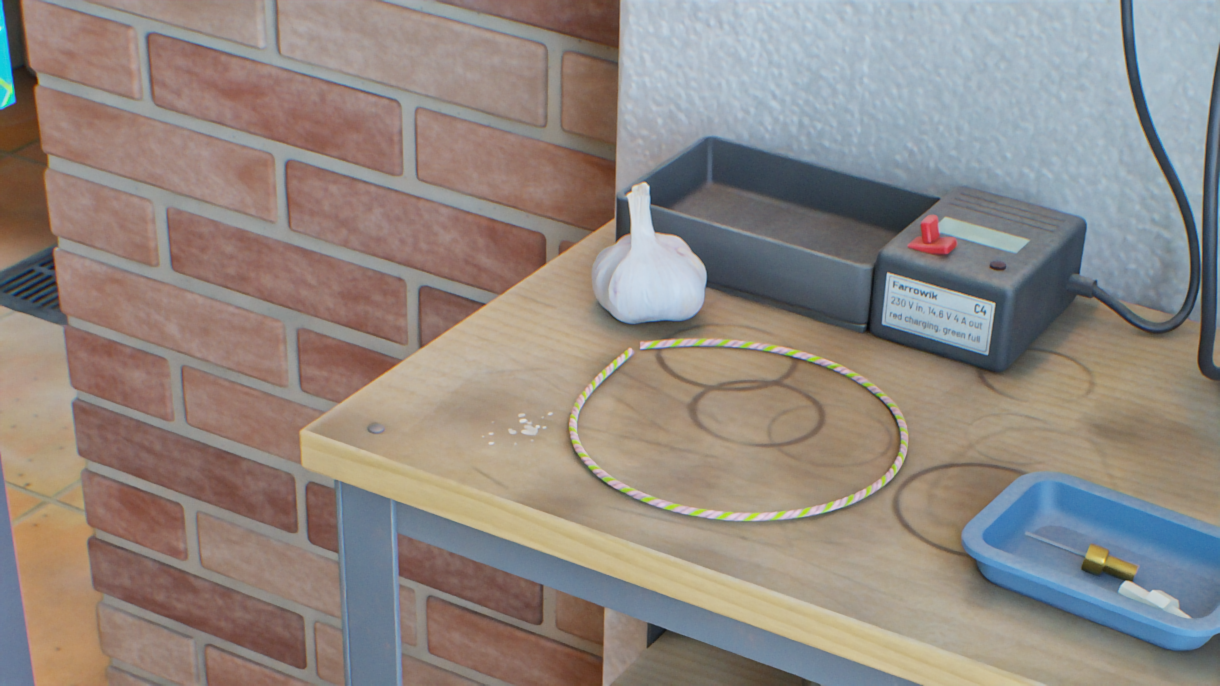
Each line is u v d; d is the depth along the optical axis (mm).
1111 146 1282
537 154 1580
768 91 1366
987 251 1224
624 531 1072
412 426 1138
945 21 1291
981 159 1323
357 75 1616
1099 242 1313
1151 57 1245
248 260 1756
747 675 1537
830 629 1032
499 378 1183
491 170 1605
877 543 1078
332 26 1604
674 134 1412
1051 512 1098
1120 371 1235
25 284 2827
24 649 1167
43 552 2353
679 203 1345
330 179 1674
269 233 1736
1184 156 1264
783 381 1200
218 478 1890
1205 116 1247
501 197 1612
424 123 1612
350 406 1150
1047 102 1287
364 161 1651
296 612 1936
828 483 1120
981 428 1174
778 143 1381
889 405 1179
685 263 1221
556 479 1106
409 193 1654
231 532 1919
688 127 1405
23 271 2855
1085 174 1297
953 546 1081
